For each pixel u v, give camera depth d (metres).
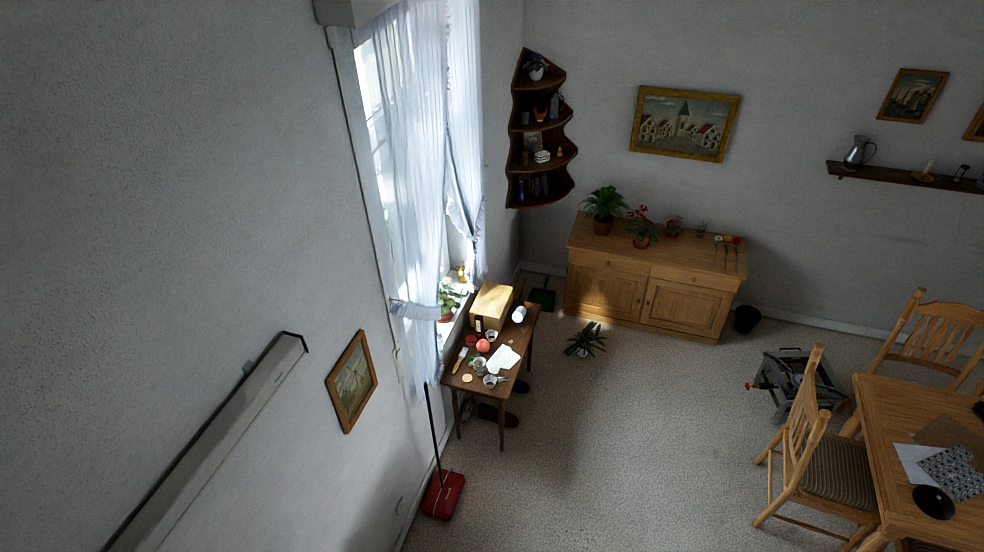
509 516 3.227
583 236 4.028
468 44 2.565
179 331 1.246
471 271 3.369
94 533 1.131
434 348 2.809
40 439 0.983
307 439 1.892
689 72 3.386
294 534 1.933
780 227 3.870
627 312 4.223
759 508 3.235
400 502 2.955
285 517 1.852
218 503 1.497
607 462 3.474
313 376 1.850
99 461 1.109
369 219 2.001
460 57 2.422
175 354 1.248
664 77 3.451
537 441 3.595
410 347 2.546
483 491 3.345
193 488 1.282
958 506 2.466
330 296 1.855
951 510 2.432
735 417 3.703
